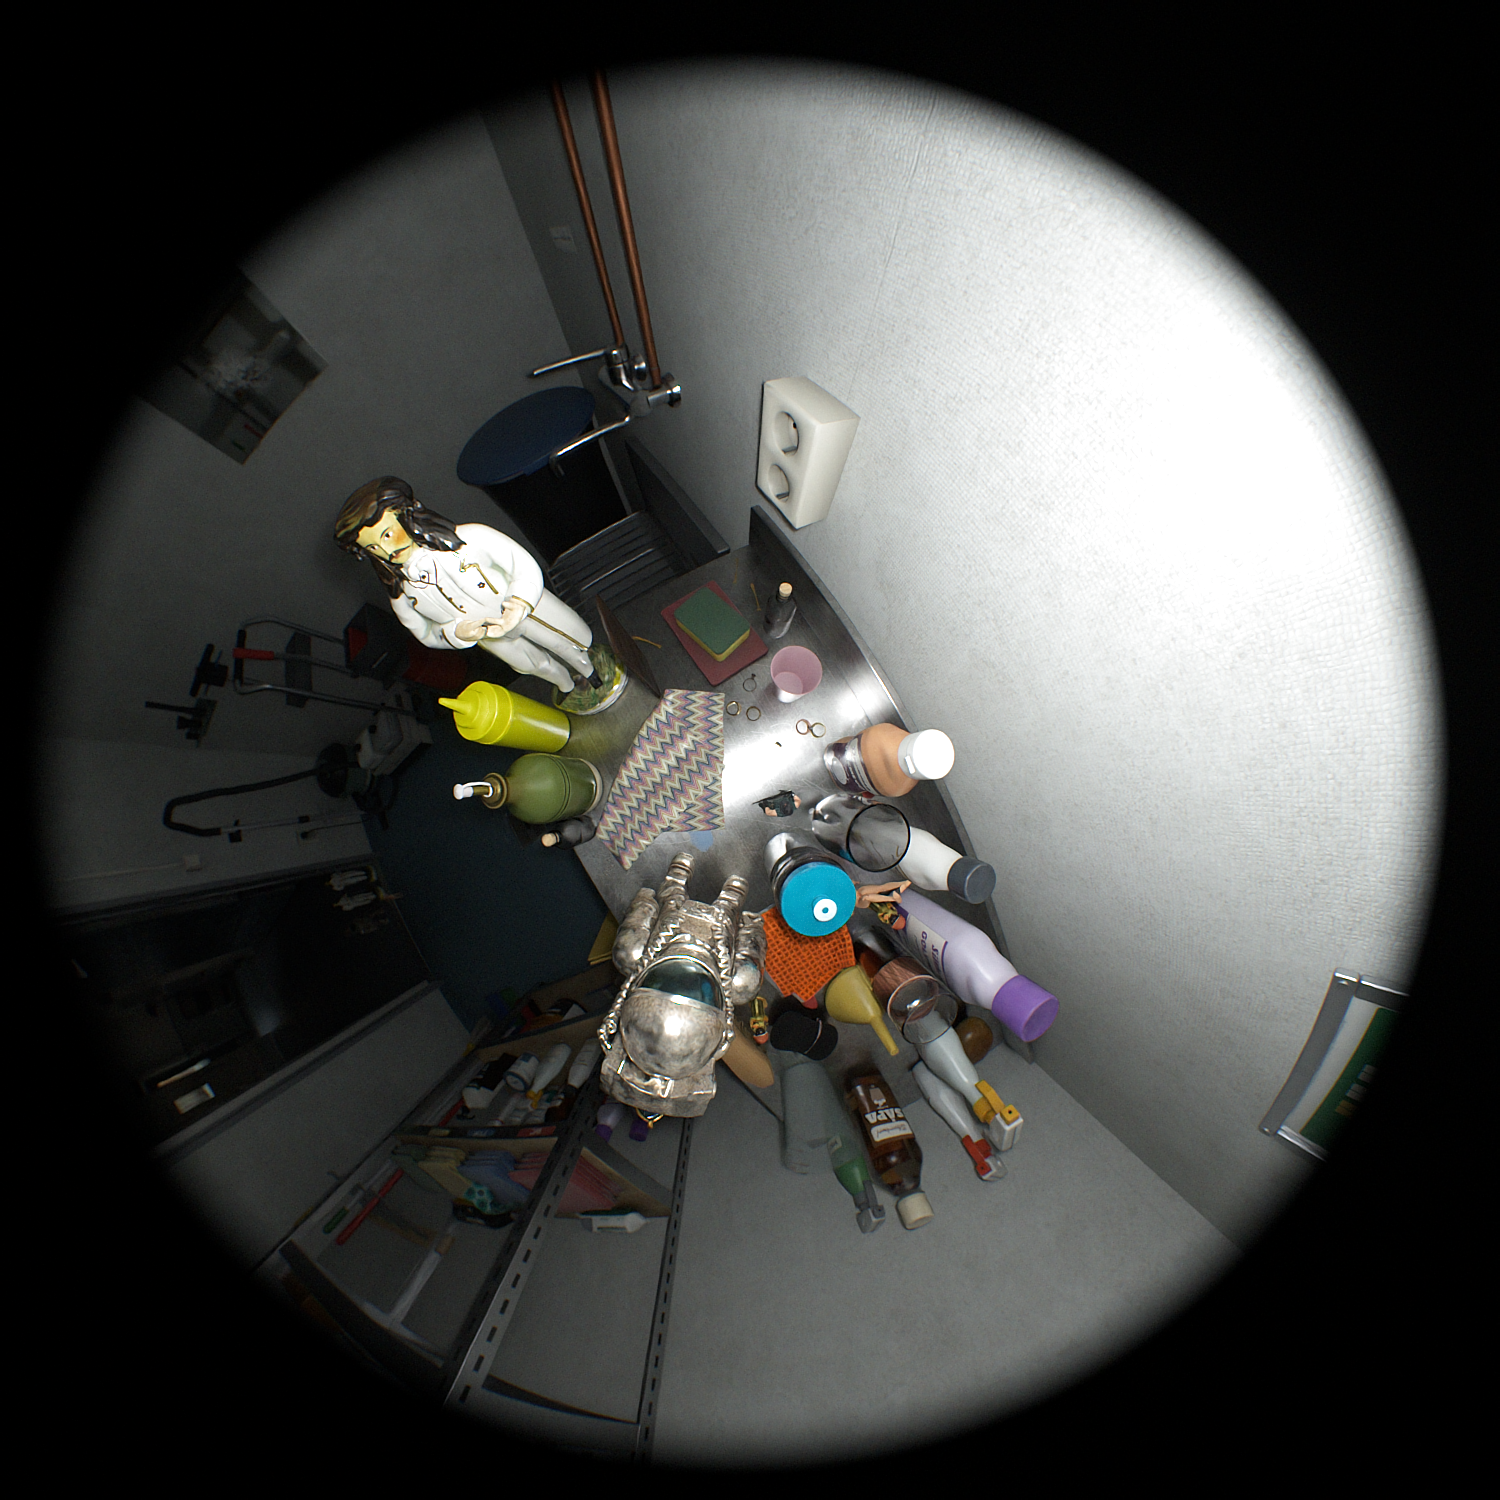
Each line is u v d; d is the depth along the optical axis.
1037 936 0.264
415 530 0.104
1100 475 0.064
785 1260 0.190
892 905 0.366
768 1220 0.275
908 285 0.055
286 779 0.675
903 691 0.336
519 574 0.172
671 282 0.135
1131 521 0.064
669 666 0.429
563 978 1.213
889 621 0.290
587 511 0.743
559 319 0.354
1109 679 0.115
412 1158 0.268
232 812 0.505
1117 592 0.088
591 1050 0.696
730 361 0.193
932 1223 0.172
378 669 0.800
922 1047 0.318
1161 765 0.098
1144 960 0.123
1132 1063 0.124
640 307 0.167
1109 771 0.135
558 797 0.307
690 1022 0.132
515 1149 0.323
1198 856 0.080
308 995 1.258
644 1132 0.503
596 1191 0.281
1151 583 0.070
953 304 0.051
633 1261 0.214
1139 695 0.100
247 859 0.526
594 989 1.190
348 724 1.123
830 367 0.135
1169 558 0.056
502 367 0.414
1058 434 0.067
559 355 0.465
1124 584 0.083
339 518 0.070
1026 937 0.286
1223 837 0.064
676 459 0.473
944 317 0.060
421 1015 1.024
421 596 0.137
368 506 0.073
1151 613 0.076
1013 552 0.133
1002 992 0.188
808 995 0.390
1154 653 0.083
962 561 0.172
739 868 0.418
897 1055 0.403
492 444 0.478
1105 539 0.080
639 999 0.142
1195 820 0.081
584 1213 0.292
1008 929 0.322
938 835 0.390
